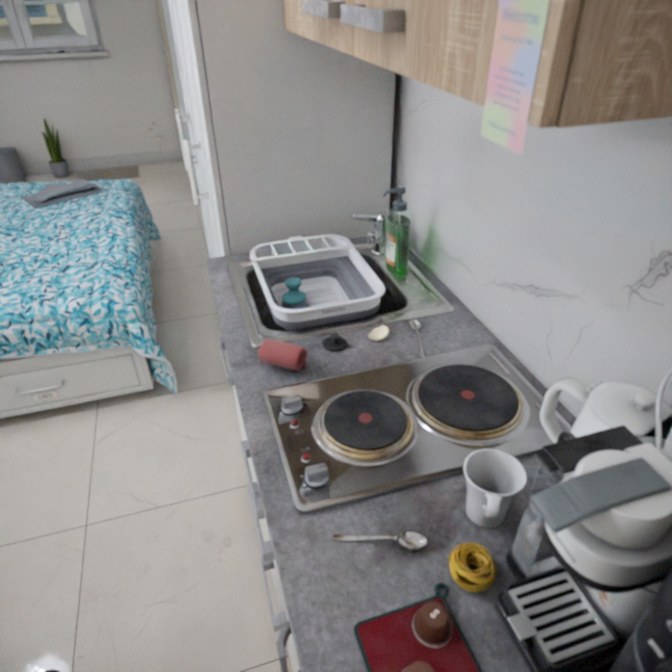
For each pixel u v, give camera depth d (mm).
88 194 2828
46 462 1988
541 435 902
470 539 748
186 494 1859
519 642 615
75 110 4684
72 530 1744
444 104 1204
